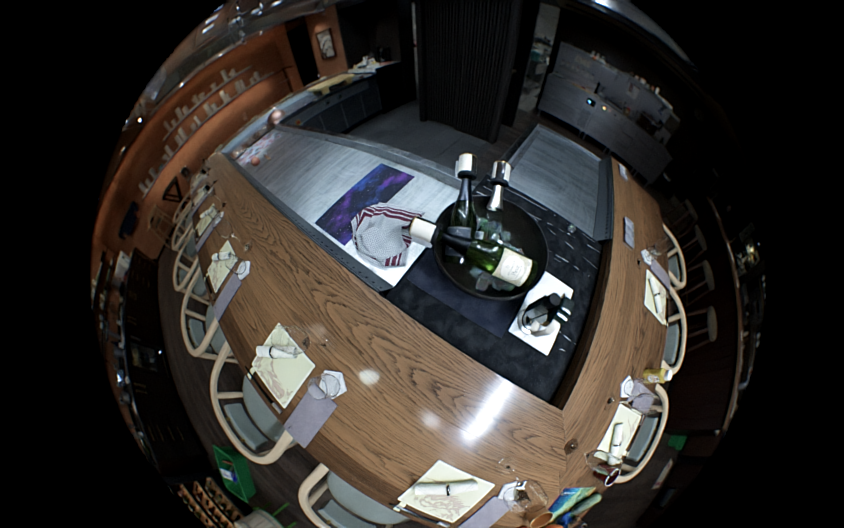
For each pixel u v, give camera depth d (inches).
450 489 13.47
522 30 38.30
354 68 75.61
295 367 20.24
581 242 28.59
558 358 21.77
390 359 19.85
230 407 21.86
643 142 60.97
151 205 43.80
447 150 80.99
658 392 17.98
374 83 77.94
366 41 65.90
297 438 16.56
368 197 33.56
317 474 16.80
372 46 70.27
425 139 85.12
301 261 24.54
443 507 13.04
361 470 15.67
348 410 18.94
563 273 26.44
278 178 38.42
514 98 75.78
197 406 34.21
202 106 46.30
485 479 15.04
